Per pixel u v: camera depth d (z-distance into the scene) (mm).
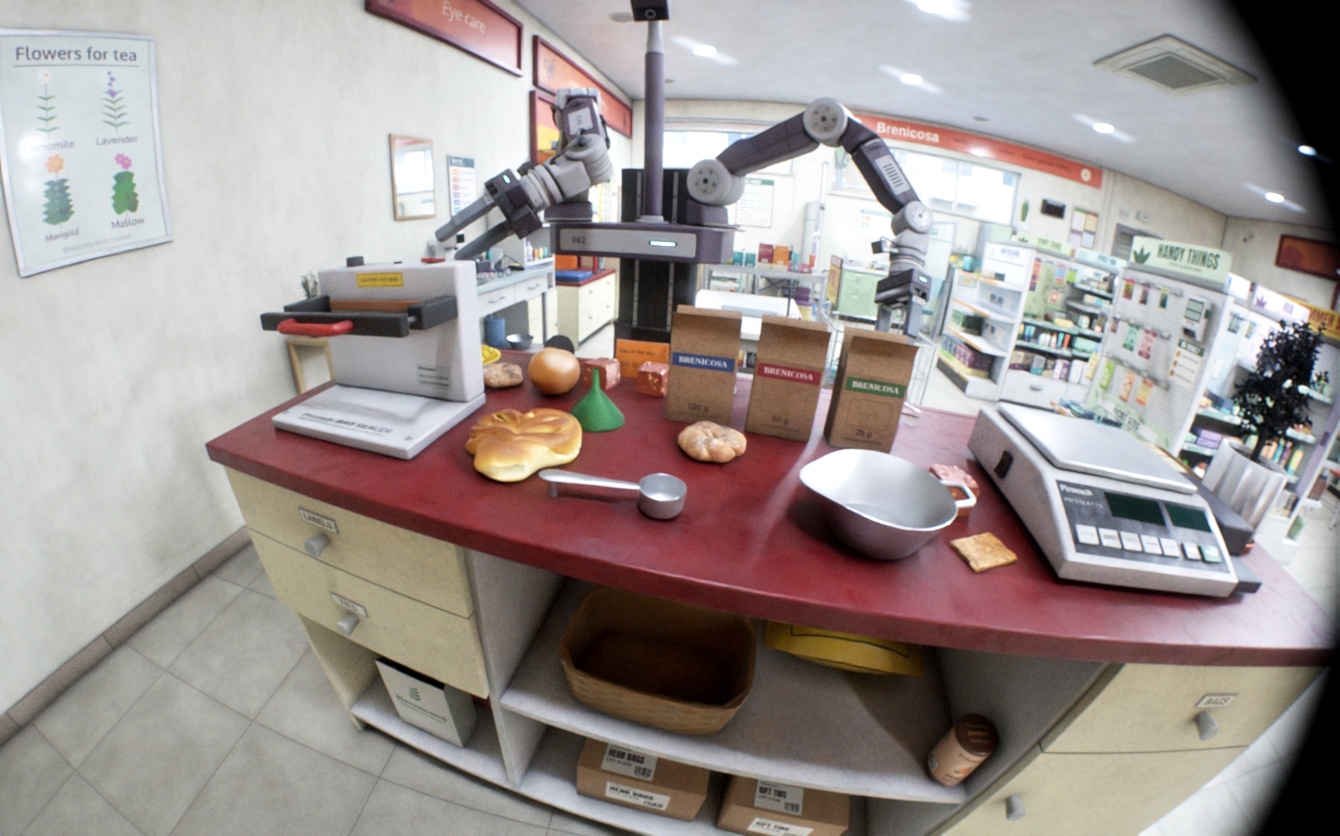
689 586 414
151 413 1312
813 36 3009
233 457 626
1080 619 299
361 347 757
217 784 874
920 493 453
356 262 701
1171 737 276
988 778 438
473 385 732
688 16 3003
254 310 1665
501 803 947
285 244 1735
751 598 396
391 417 684
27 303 841
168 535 1416
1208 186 2457
